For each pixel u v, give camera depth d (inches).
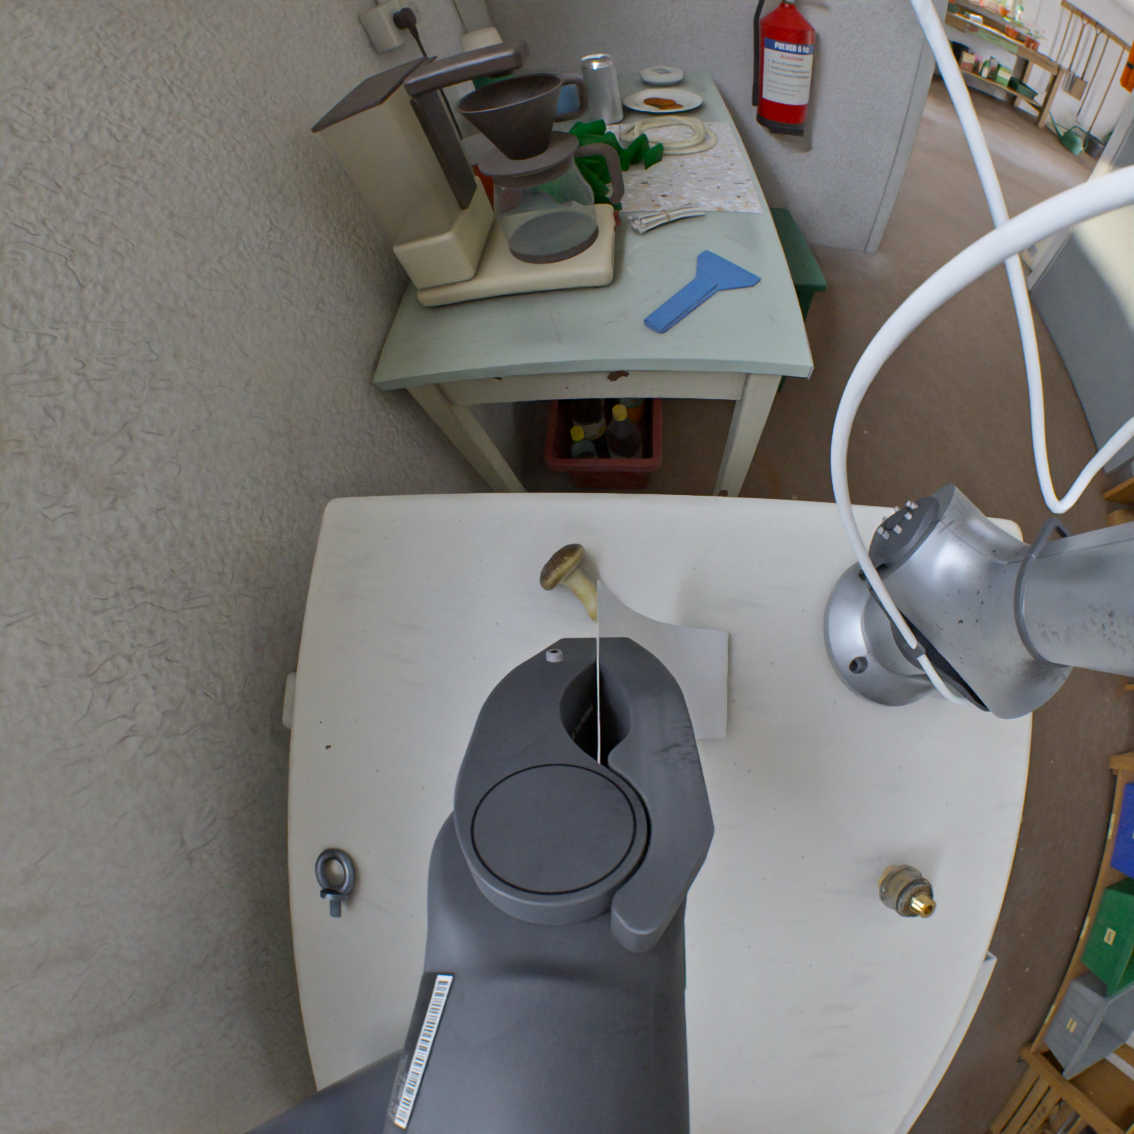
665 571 12.10
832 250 51.34
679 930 3.14
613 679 5.94
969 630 5.62
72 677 8.11
